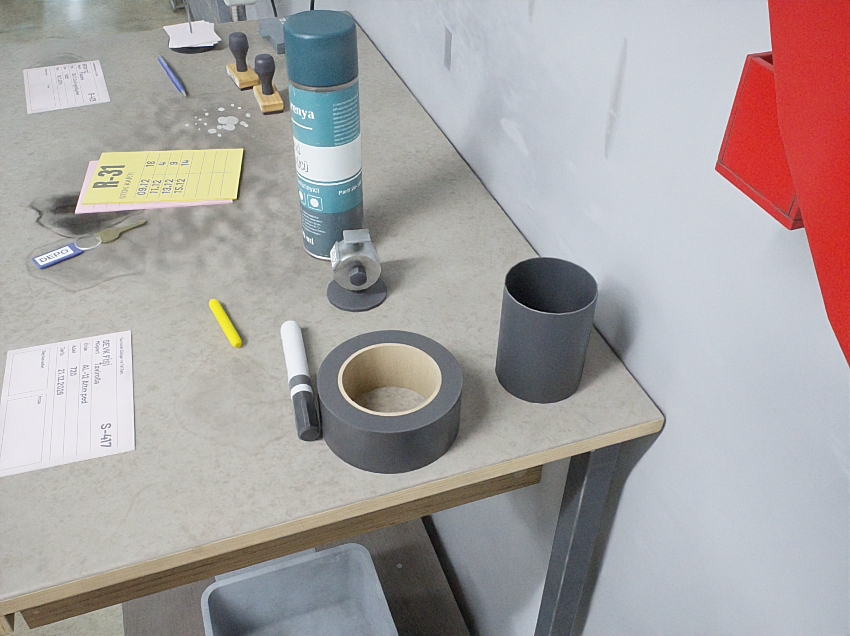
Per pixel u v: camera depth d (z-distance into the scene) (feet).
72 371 2.310
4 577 1.813
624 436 2.223
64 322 2.477
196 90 3.736
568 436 2.164
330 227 2.650
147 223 2.896
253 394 2.260
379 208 3.003
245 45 3.677
